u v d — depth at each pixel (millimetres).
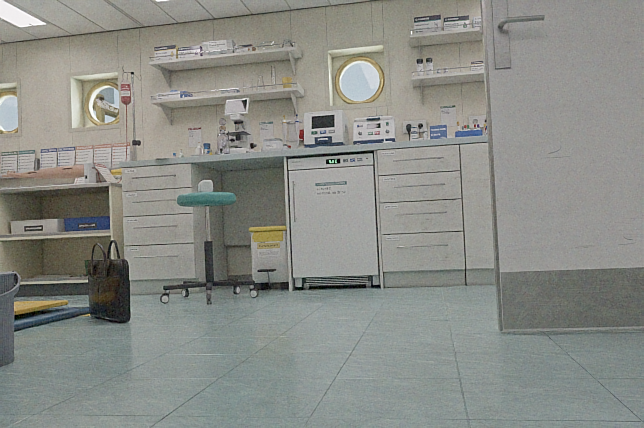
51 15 4250
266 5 4243
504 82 1916
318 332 2080
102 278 2654
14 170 4691
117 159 4536
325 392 1285
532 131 1900
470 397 1198
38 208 4631
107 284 2615
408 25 4197
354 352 1704
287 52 4179
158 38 4540
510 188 1905
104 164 4551
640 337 1734
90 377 1533
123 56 4589
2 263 4212
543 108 1897
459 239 3497
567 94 1887
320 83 4302
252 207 4310
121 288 2543
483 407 1127
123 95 4209
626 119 1859
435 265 3519
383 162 3589
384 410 1137
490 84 1923
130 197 3883
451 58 4137
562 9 1896
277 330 2166
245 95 4201
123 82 4584
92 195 4587
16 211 4382
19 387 1459
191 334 2163
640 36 1859
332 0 4206
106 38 4619
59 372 1612
